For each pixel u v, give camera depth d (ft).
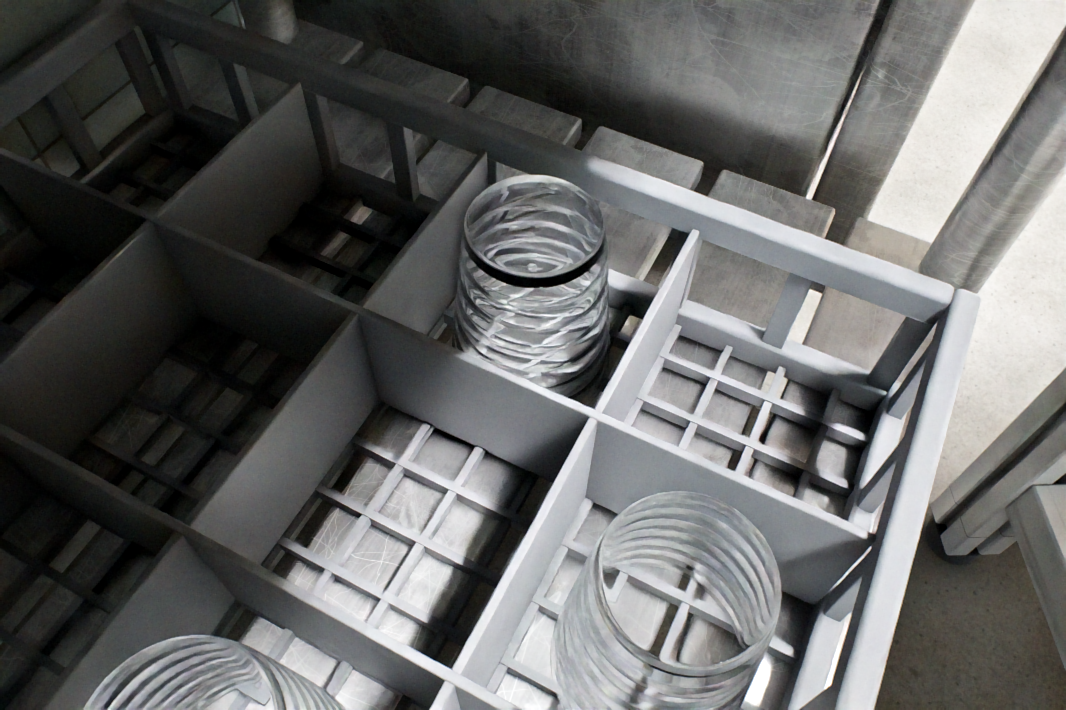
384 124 1.909
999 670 1.899
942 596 1.992
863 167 1.808
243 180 1.509
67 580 1.268
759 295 1.653
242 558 1.032
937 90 3.047
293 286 1.282
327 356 1.214
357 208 1.738
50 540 1.306
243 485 1.140
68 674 0.955
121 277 1.330
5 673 1.225
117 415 1.470
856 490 1.351
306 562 1.318
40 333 1.227
